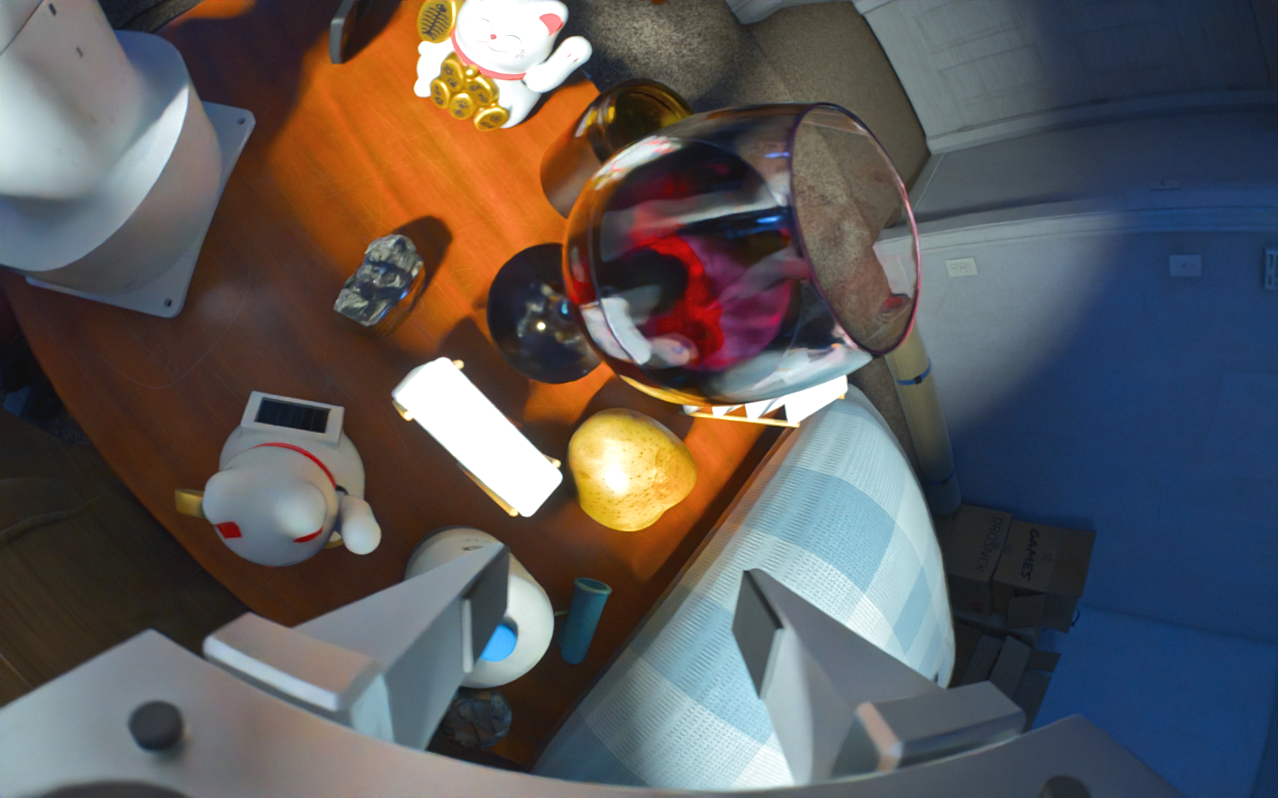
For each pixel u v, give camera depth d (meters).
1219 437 0.678
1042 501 1.567
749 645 0.095
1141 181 0.713
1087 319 0.964
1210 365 0.632
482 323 0.261
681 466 0.273
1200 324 0.615
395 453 0.238
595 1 0.803
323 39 0.177
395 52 0.205
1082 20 0.778
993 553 1.646
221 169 0.158
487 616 0.093
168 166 0.104
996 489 1.763
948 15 1.244
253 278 0.184
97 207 0.084
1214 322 0.567
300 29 0.166
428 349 0.245
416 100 0.220
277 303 0.194
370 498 0.231
